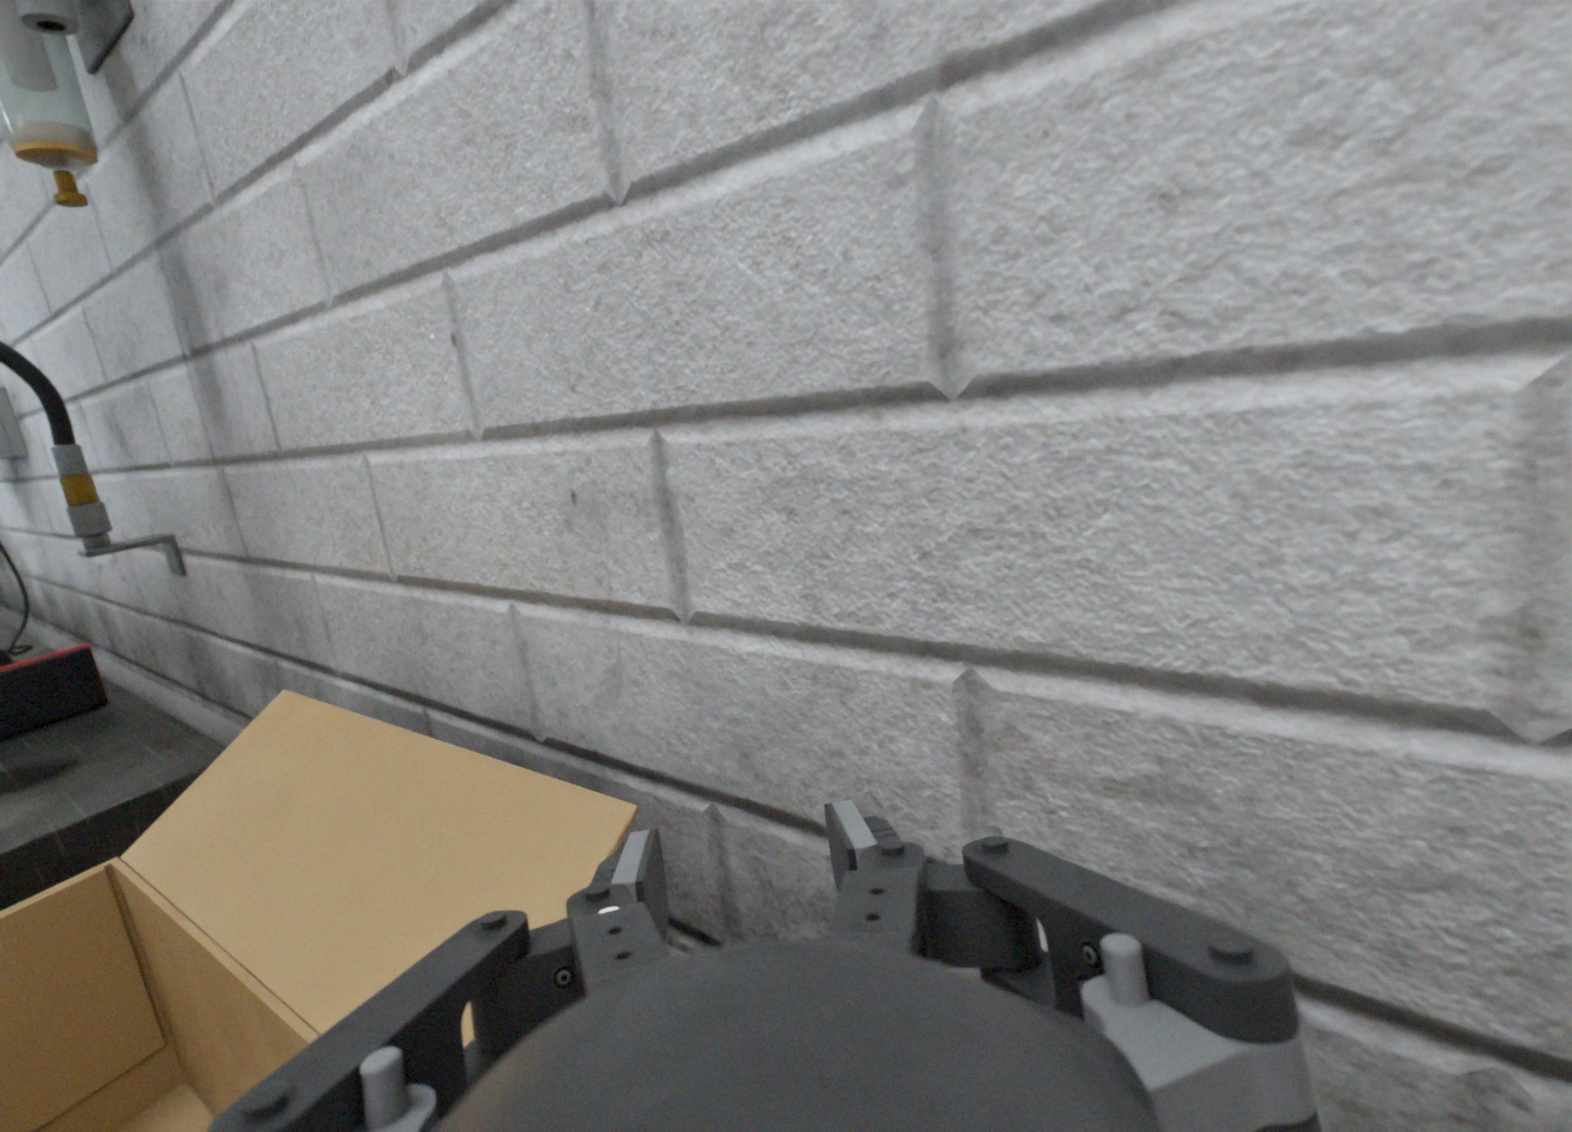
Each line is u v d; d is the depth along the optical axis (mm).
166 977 380
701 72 226
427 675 436
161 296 545
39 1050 370
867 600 236
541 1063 56
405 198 333
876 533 228
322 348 415
